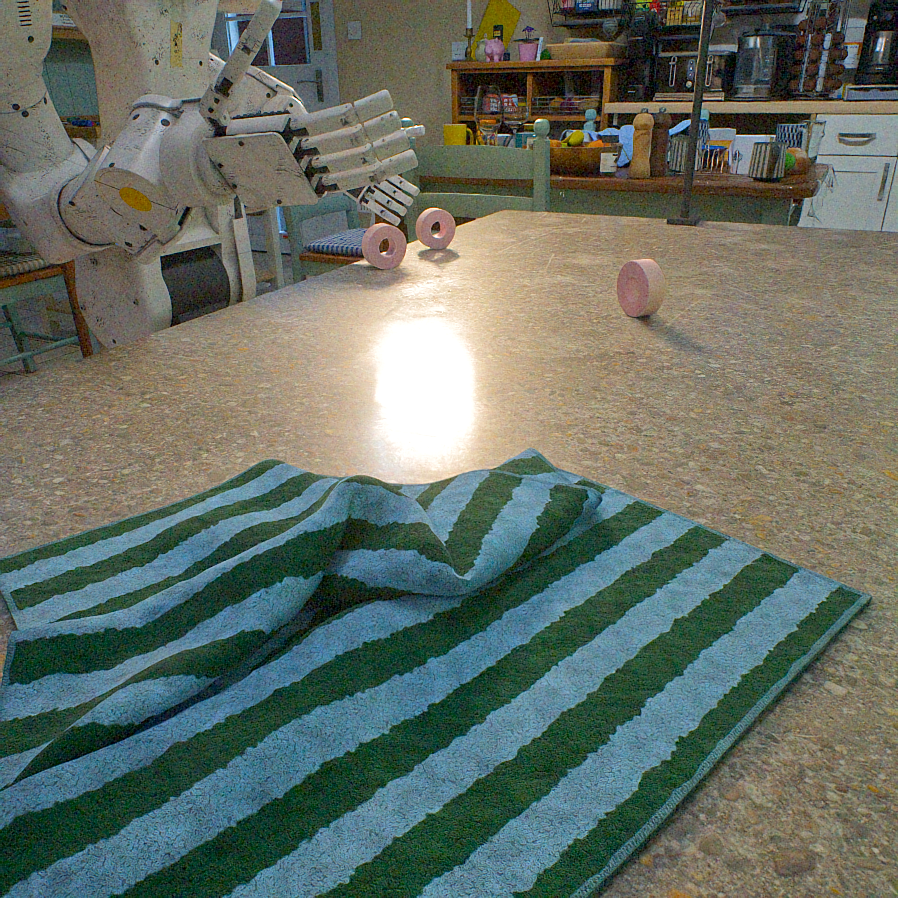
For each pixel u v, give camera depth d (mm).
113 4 912
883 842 291
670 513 508
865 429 637
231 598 386
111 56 970
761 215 1935
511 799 305
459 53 3975
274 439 634
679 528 491
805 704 356
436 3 3954
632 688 361
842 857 285
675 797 305
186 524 486
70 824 284
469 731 338
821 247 1348
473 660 379
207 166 669
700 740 332
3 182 922
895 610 418
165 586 440
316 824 295
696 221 1571
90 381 767
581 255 1310
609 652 384
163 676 340
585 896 268
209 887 272
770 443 615
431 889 271
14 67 841
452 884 273
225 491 529
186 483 565
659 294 922
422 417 672
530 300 1038
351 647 370
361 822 297
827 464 580
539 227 1578
